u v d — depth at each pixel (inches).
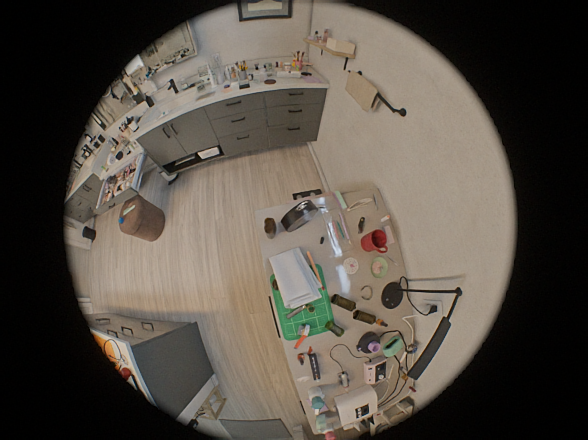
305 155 67.87
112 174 33.77
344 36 16.85
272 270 24.42
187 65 27.50
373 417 12.46
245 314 47.42
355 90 21.31
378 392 16.11
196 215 57.83
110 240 51.61
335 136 41.90
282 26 23.22
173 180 62.08
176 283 49.02
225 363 40.37
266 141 53.23
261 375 39.61
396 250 25.77
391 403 14.23
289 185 62.68
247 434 24.87
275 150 68.41
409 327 20.89
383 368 16.63
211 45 24.07
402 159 20.66
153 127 29.35
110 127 28.65
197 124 36.91
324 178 59.81
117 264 48.13
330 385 17.72
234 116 39.15
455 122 8.78
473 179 9.04
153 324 33.44
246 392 36.09
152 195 60.52
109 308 39.23
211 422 25.96
